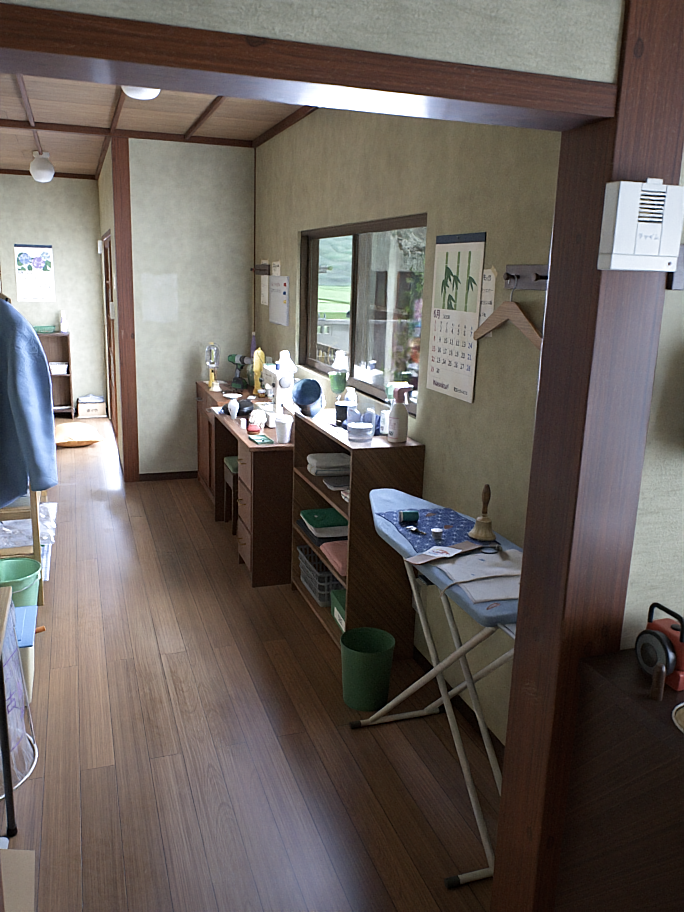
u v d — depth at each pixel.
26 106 4.174
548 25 1.029
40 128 4.786
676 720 1.117
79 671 2.926
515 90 1.031
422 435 2.919
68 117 4.598
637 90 1.086
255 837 2.098
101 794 2.250
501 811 1.490
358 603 2.958
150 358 5.360
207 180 5.210
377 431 3.021
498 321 2.285
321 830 2.132
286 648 3.154
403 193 2.979
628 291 1.159
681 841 1.101
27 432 2.531
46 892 1.893
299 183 4.307
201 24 0.890
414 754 2.482
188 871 1.972
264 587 3.754
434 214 2.734
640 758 1.176
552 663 1.301
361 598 2.958
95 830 2.106
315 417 3.362
